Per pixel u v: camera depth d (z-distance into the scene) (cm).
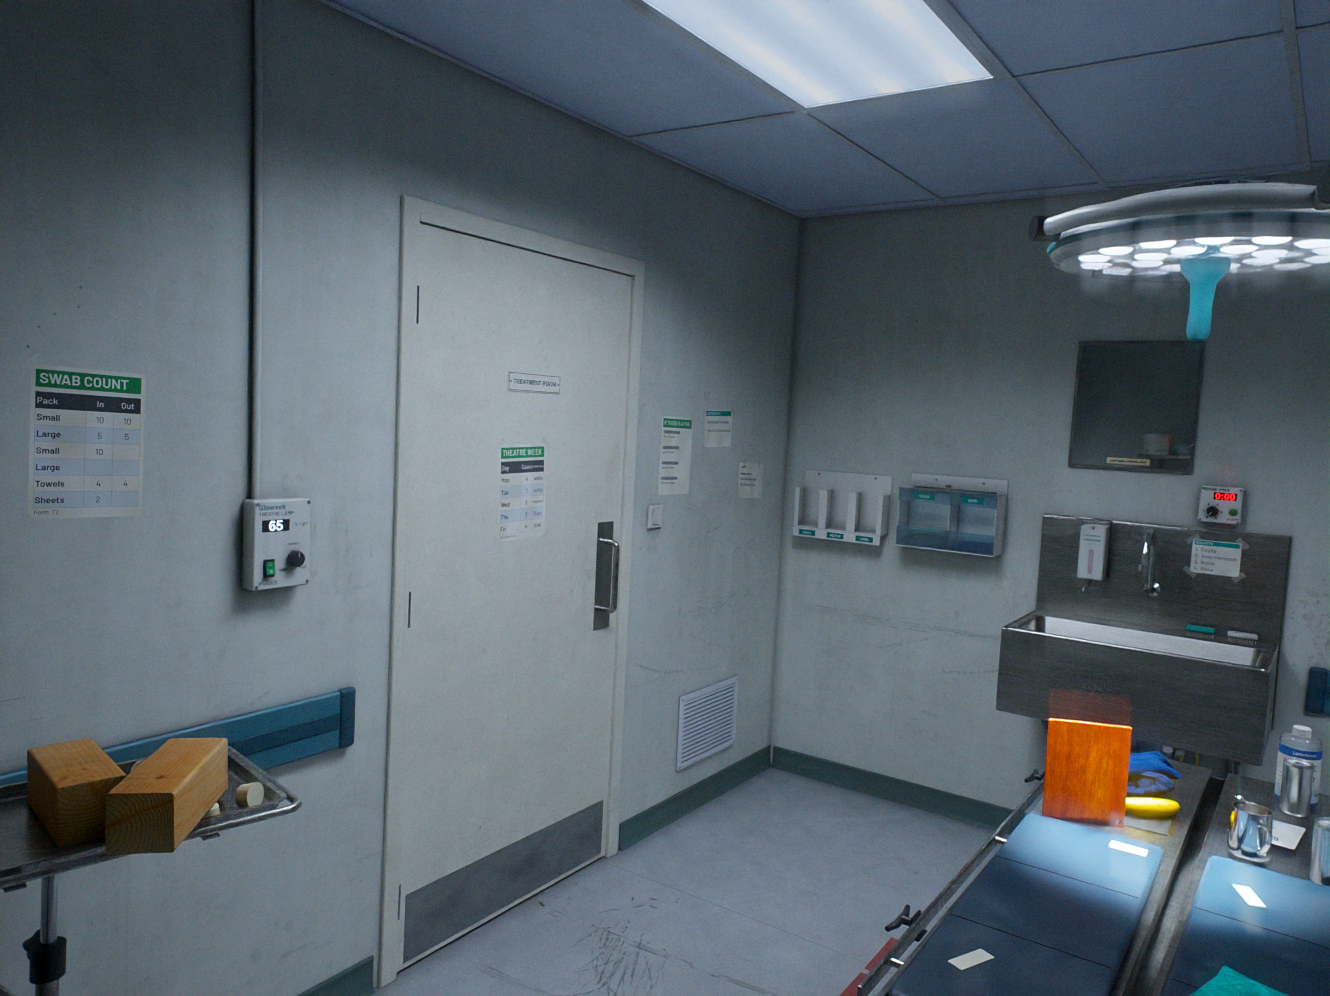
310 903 250.6
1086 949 144.8
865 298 422.0
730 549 411.2
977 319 395.4
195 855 223.5
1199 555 352.3
